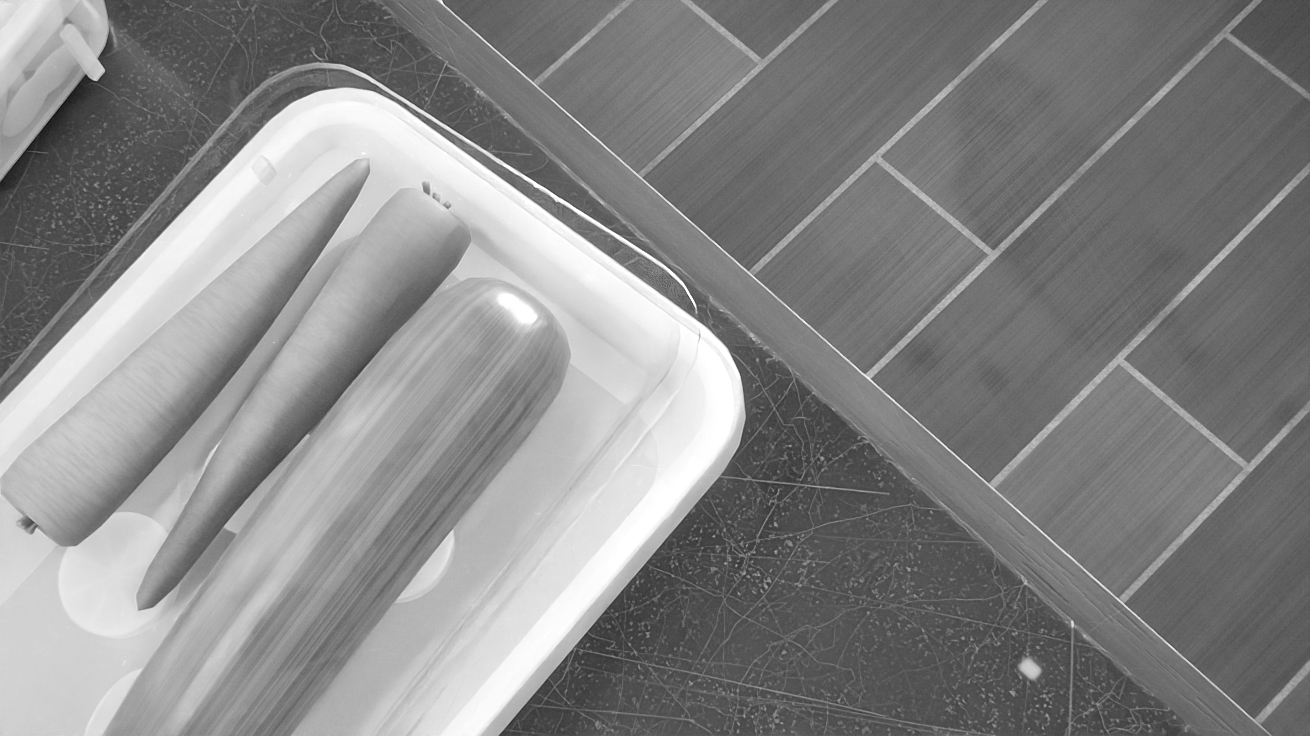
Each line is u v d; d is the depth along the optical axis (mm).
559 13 1844
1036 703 645
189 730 573
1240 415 1630
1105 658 648
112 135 764
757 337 704
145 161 758
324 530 584
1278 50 1747
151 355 637
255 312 648
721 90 1795
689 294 712
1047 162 1733
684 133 1784
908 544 669
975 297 1694
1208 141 1722
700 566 675
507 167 739
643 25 1829
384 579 592
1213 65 1748
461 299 611
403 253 640
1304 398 1629
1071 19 1781
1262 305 1662
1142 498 1614
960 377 1670
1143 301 1676
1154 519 1606
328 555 583
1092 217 1709
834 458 683
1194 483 1613
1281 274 1670
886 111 1768
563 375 623
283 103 760
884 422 714
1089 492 1621
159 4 784
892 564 667
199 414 647
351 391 607
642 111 1796
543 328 613
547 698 664
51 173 761
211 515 630
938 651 655
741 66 1801
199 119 762
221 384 648
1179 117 1734
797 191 1750
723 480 685
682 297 711
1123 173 1720
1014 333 1678
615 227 725
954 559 665
